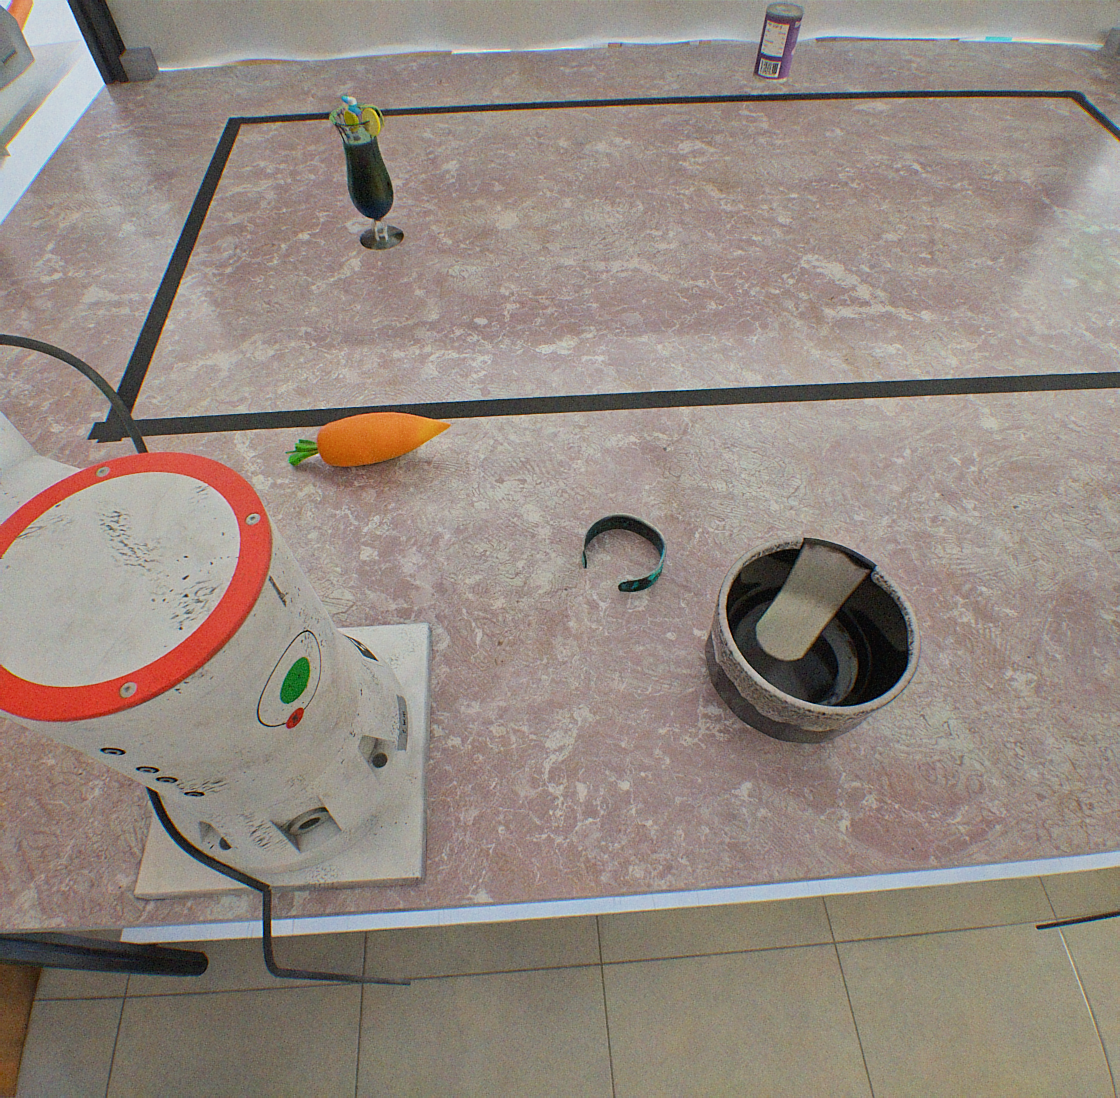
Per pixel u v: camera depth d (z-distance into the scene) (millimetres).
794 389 624
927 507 546
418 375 641
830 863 398
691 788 424
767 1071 1032
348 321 688
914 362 645
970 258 741
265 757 295
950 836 405
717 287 713
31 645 231
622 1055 1046
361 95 991
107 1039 1059
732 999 1086
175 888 377
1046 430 593
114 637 232
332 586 510
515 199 817
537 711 453
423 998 1092
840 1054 1042
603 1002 1086
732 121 929
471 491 560
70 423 612
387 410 615
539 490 560
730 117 936
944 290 708
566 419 606
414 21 1047
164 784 283
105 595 242
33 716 216
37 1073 1028
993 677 463
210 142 915
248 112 966
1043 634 480
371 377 640
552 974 1109
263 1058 1047
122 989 1099
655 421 603
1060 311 688
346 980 482
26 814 418
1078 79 1019
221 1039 1061
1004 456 576
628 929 1146
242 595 241
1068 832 405
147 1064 1041
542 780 428
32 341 278
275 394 629
